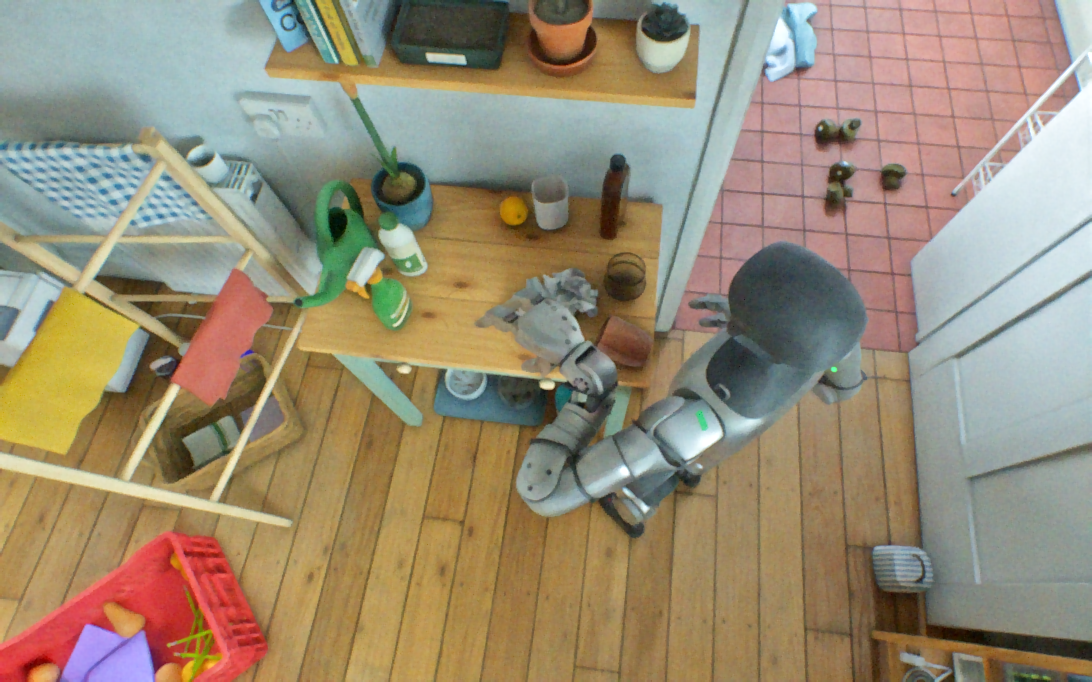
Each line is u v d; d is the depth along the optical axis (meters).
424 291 1.258
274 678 1.620
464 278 1.268
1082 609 1.128
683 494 1.781
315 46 0.934
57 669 1.604
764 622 1.640
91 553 1.763
